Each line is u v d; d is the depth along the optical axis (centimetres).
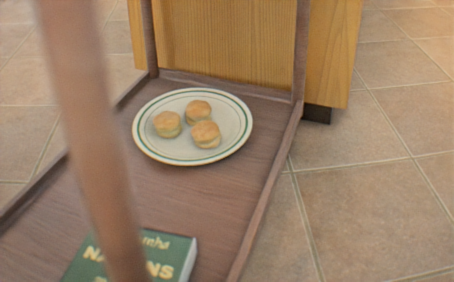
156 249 53.1
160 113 83.0
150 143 77.7
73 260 50.2
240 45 101.8
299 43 86.1
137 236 23.2
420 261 66.2
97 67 18.2
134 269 23.4
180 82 102.0
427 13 176.4
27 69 129.0
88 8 17.2
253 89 96.4
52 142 96.3
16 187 81.1
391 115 108.7
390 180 86.2
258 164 75.3
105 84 18.9
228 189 69.3
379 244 70.6
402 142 98.4
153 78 103.2
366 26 163.7
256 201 66.8
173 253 52.7
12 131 99.0
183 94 93.5
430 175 86.9
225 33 101.9
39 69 129.3
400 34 156.6
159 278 48.8
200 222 62.4
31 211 61.8
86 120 18.5
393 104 113.5
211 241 59.0
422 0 191.6
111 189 20.5
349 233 73.4
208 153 76.0
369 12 177.4
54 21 16.5
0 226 57.2
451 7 183.2
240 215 63.9
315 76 98.1
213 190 69.0
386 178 86.9
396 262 66.5
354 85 123.2
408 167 89.8
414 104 113.2
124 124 85.7
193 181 70.9
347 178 87.4
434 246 69.0
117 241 21.9
